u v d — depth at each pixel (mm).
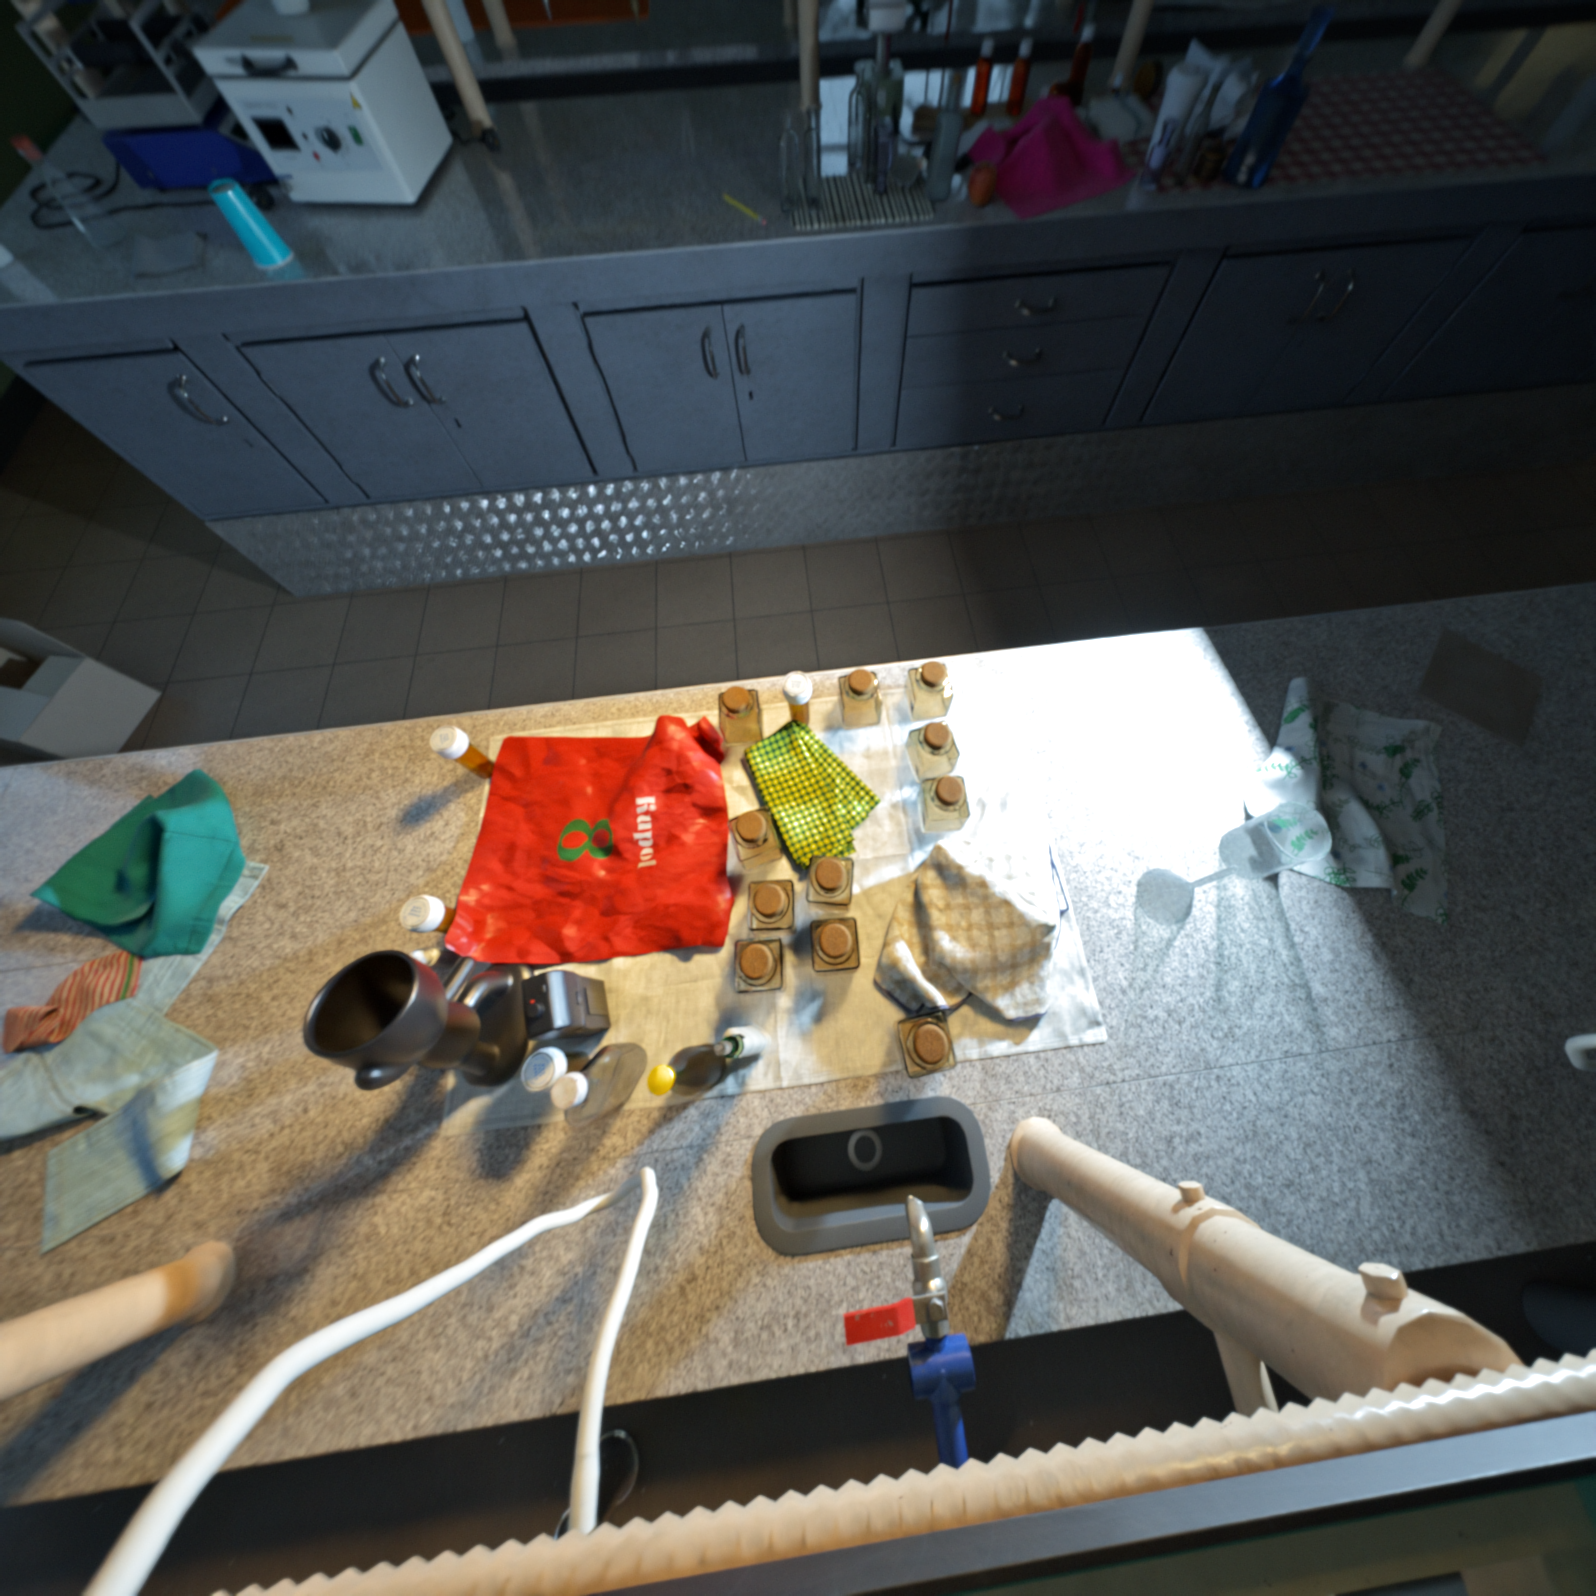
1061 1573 154
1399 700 804
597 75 1669
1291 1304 243
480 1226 580
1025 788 757
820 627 1948
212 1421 525
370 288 1249
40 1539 568
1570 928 683
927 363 1569
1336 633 848
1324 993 657
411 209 1327
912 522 2069
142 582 2051
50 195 1366
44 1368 435
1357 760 767
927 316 1463
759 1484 578
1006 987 645
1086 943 681
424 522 1813
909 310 1447
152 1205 589
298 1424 524
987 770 767
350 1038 485
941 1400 380
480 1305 556
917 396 1649
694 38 1675
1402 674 820
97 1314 469
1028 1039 641
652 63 1662
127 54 1223
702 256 1273
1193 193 1323
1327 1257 564
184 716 1837
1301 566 2031
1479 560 2034
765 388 1573
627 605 1991
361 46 1162
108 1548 565
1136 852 723
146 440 1490
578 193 1348
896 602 1986
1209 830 733
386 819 749
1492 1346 198
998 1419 595
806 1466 583
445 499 1751
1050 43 1726
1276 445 1968
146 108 1243
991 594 1995
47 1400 532
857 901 701
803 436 1715
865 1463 584
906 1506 174
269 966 679
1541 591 875
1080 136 1342
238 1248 575
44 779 776
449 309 1301
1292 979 663
